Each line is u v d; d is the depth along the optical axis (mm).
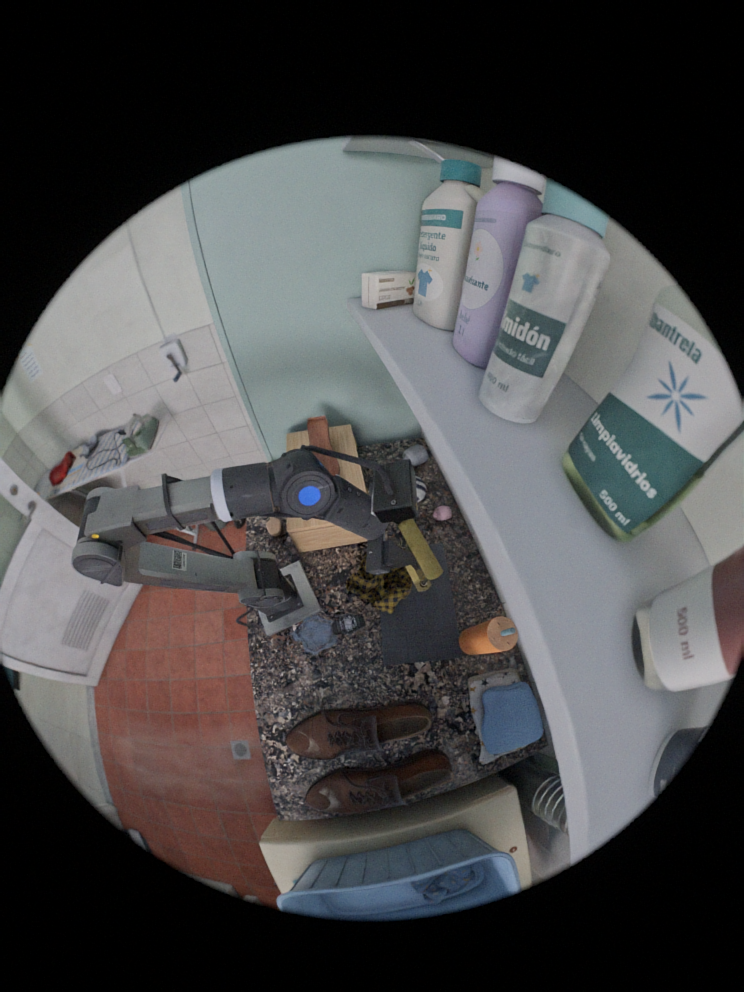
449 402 215
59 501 1098
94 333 600
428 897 182
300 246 335
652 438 93
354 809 327
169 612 1391
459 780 380
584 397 246
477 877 213
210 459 1493
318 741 394
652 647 88
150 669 1195
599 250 67
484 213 128
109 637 1195
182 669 1222
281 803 350
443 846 243
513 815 298
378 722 394
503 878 160
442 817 316
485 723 406
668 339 60
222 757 993
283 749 413
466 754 409
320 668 503
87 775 659
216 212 218
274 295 412
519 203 95
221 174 142
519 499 160
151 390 982
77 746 764
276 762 398
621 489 122
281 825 344
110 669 1146
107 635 1179
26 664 533
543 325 129
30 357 425
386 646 527
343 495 290
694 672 57
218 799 854
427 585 474
